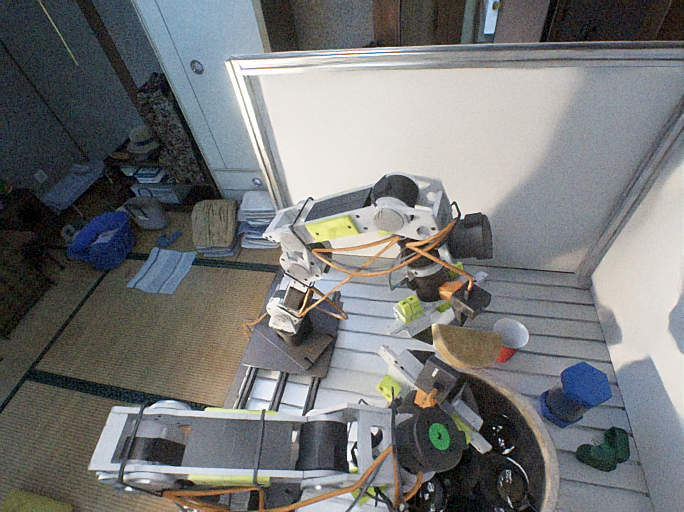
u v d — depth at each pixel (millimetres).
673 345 636
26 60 2373
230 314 1976
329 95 756
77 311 2109
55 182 2759
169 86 1897
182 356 1828
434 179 480
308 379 889
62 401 1724
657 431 655
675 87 611
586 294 965
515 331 833
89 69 2342
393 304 1012
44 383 1802
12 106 2407
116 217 2408
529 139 742
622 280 819
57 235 2577
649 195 741
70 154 2862
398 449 371
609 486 675
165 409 387
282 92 771
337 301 1007
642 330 730
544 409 763
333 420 401
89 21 2075
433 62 640
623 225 824
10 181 2438
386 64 657
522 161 784
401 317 572
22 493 1413
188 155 2136
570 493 674
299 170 930
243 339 1859
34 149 2580
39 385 1796
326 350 909
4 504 1395
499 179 831
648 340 707
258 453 373
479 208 909
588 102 662
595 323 918
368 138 817
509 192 854
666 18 880
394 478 350
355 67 671
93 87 2446
